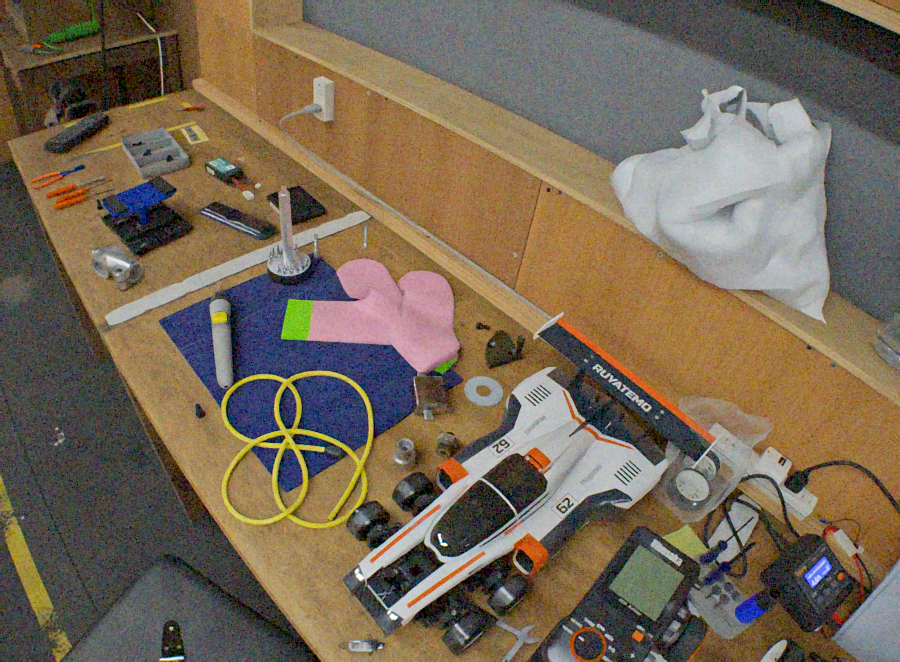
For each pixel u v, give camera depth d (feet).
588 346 2.573
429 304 3.188
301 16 4.410
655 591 1.542
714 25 2.256
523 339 2.954
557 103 3.074
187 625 2.661
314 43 3.970
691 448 2.205
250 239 3.533
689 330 2.551
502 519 2.036
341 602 1.982
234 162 4.245
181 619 2.678
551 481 2.149
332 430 2.541
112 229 3.367
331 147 4.089
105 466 4.771
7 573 3.833
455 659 1.876
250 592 4.185
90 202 3.646
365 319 3.070
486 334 3.161
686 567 1.584
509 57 3.161
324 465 2.400
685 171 2.128
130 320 2.877
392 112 3.419
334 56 3.772
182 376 2.656
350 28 4.052
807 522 2.347
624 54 2.645
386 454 2.503
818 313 2.186
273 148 4.478
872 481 2.113
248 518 2.155
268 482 2.312
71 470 4.666
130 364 2.659
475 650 1.909
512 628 1.977
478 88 3.439
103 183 3.807
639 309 2.718
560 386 2.577
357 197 3.925
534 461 2.184
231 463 2.323
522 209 3.001
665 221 2.149
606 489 2.226
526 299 3.282
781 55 2.106
